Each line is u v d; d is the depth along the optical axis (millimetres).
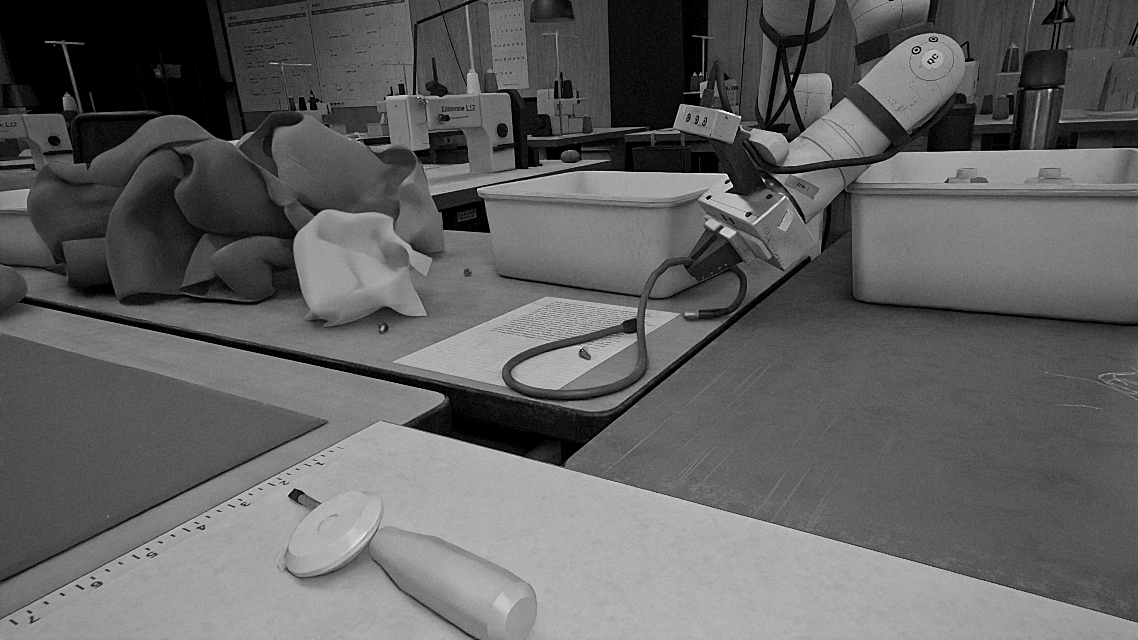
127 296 978
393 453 453
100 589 339
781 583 317
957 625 290
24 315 906
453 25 6058
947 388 558
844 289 840
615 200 815
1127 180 886
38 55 6545
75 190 1038
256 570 346
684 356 657
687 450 480
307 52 7023
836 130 696
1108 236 656
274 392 617
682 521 366
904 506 406
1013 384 560
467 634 296
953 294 734
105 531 423
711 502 418
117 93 7109
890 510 403
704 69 5040
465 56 6080
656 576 326
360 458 449
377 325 792
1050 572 349
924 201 717
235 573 344
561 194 858
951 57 671
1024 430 487
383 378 660
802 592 311
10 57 6379
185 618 316
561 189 1084
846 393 557
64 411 595
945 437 482
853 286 789
